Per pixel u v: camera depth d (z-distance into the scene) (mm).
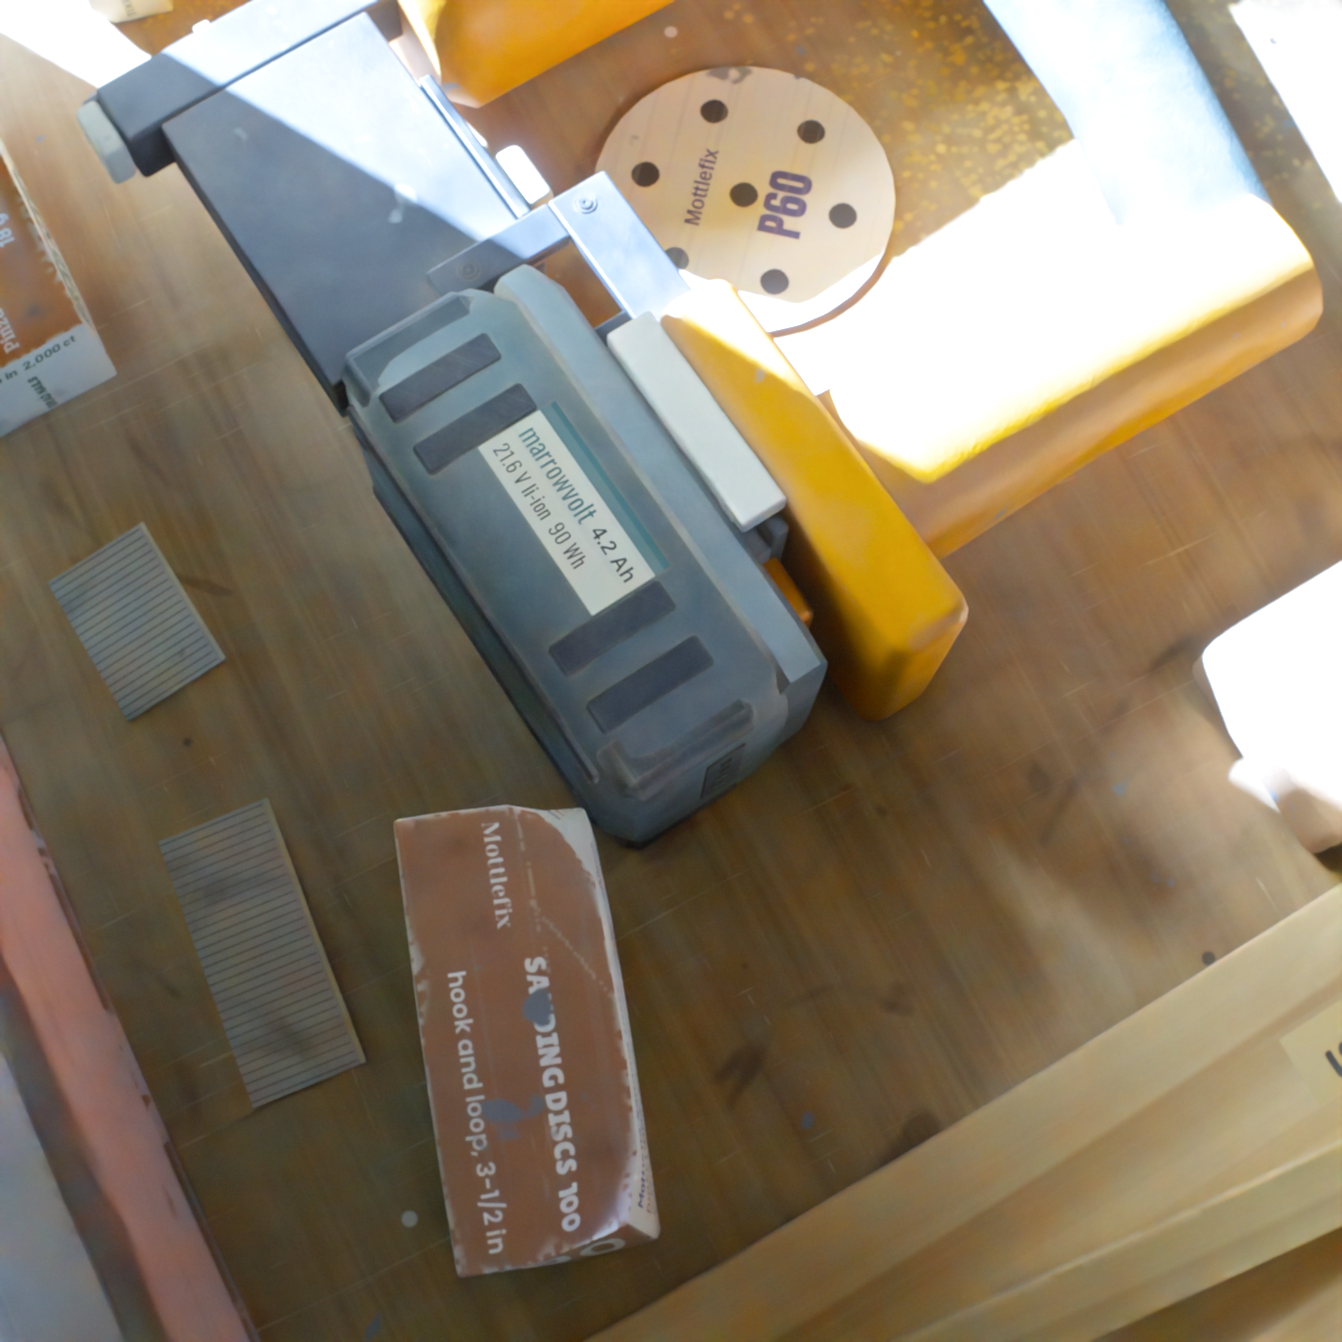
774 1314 460
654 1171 481
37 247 514
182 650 517
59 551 526
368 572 524
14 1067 485
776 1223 477
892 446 462
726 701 434
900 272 548
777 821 505
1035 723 512
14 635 520
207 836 503
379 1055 489
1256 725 487
